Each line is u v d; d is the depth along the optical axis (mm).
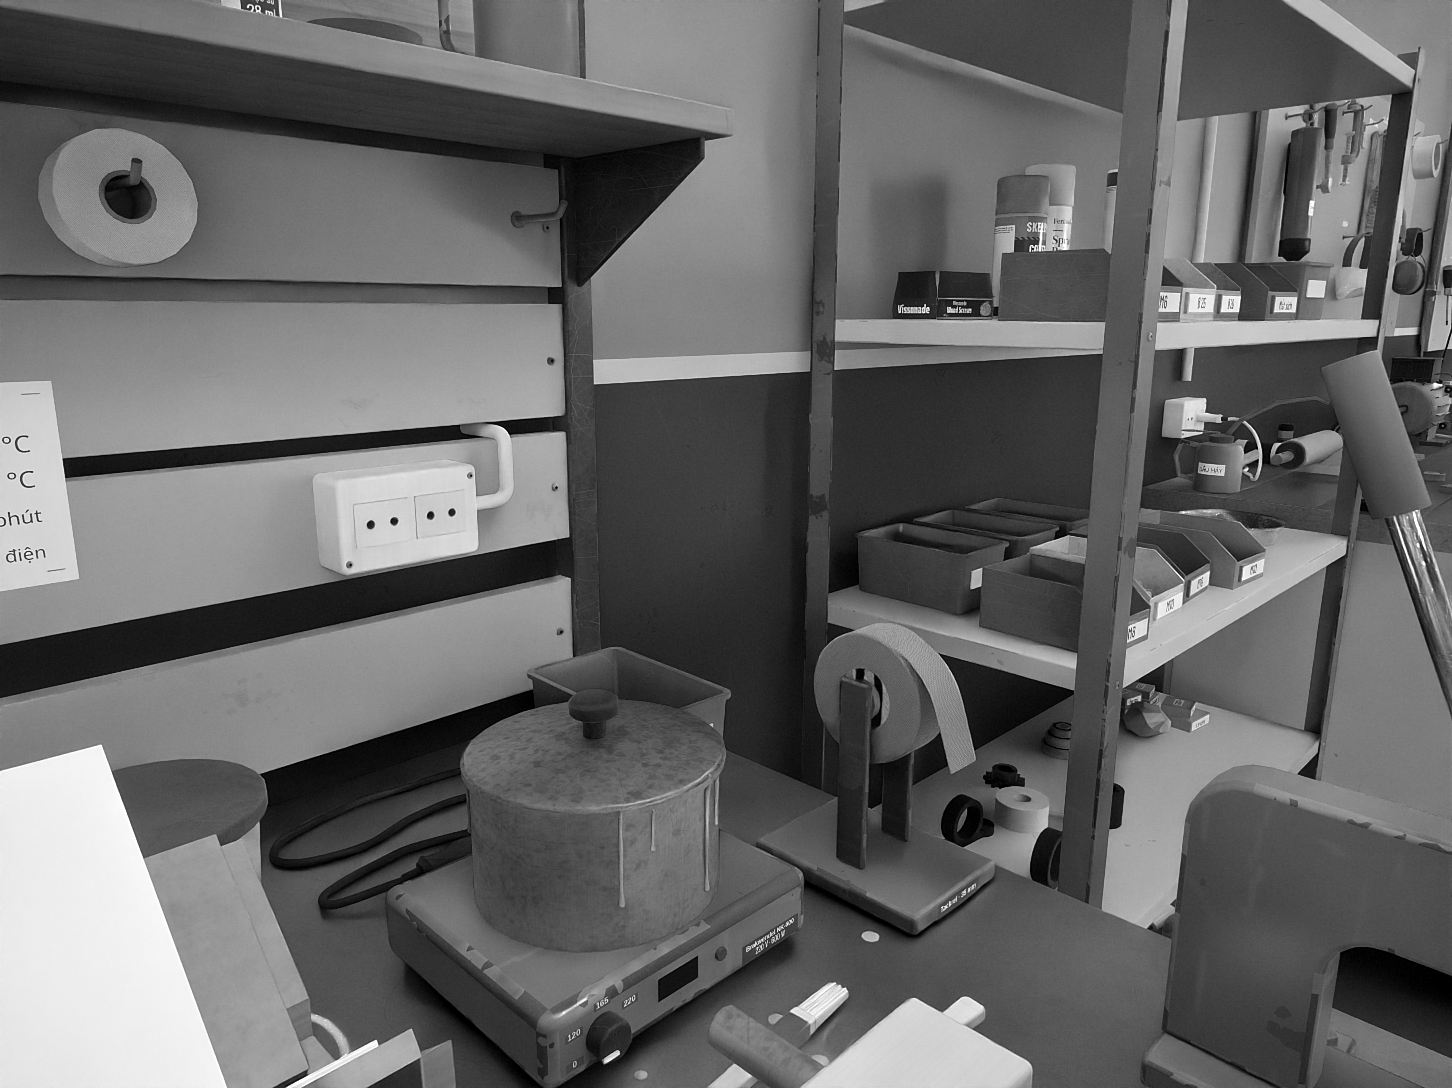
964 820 1396
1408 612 1718
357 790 834
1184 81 1405
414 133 761
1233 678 1940
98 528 669
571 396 920
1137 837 1352
